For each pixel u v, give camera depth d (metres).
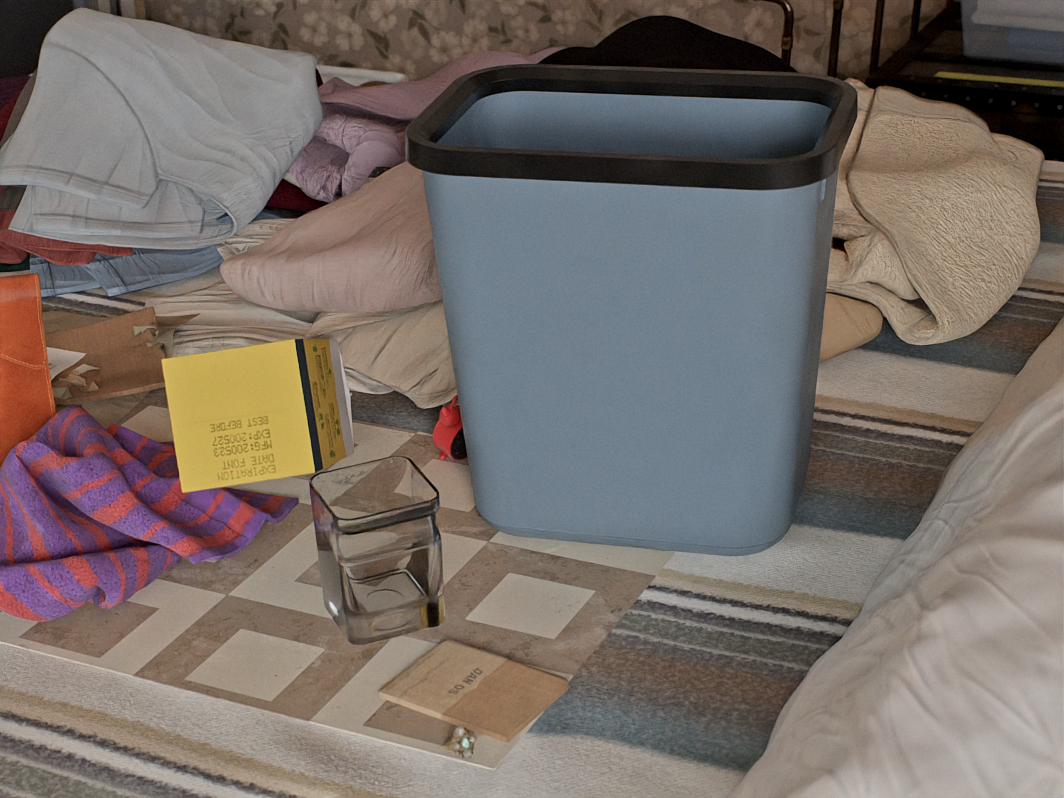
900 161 1.907
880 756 0.925
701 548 1.395
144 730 1.250
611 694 1.263
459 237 1.331
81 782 1.204
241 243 1.932
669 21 2.070
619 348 1.336
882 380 1.655
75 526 1.401
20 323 1.496
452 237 1.334
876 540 1.420
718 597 1.361
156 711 1.268
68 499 1.421
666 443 1.361
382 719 1.247
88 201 1.978
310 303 1.739
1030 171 2.013
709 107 1.430
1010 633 0.990
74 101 2.048
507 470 1.405
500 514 1.425
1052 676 0.940
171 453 1.527
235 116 2.011
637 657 1.299
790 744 1.058
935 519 1.339
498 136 1.468
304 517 1.485
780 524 1.392
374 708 1.258
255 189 1.969
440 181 1.318
